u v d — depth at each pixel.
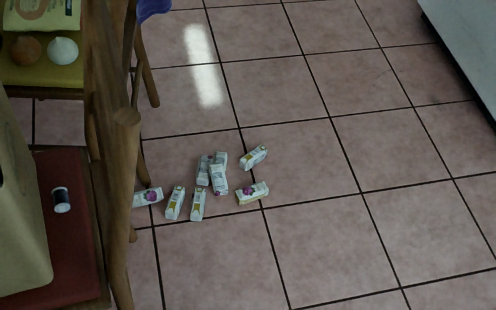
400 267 1.615
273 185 1.748
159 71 2.009
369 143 1.903
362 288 1.560
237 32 2.194
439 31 2.140
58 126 1.800
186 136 1.833
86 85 1.036
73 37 1.405
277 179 1.764
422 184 1.819
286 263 1.582
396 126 1.968
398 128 1.963
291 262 1.586
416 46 2.263
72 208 1.096
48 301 0.976
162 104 1.910
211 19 2.226
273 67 2.089
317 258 1.603
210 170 1.663
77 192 1.121
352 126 1.944
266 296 1.513
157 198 1.630
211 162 1.734
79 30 1.424
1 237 0.824
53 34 1.404
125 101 0.699
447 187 1.821
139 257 1.543
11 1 1.396
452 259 1.651
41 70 1.321
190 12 2.239
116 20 1.162
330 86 2.059
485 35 1.870
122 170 0.720
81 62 1.352
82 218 1.085
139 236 1.584
